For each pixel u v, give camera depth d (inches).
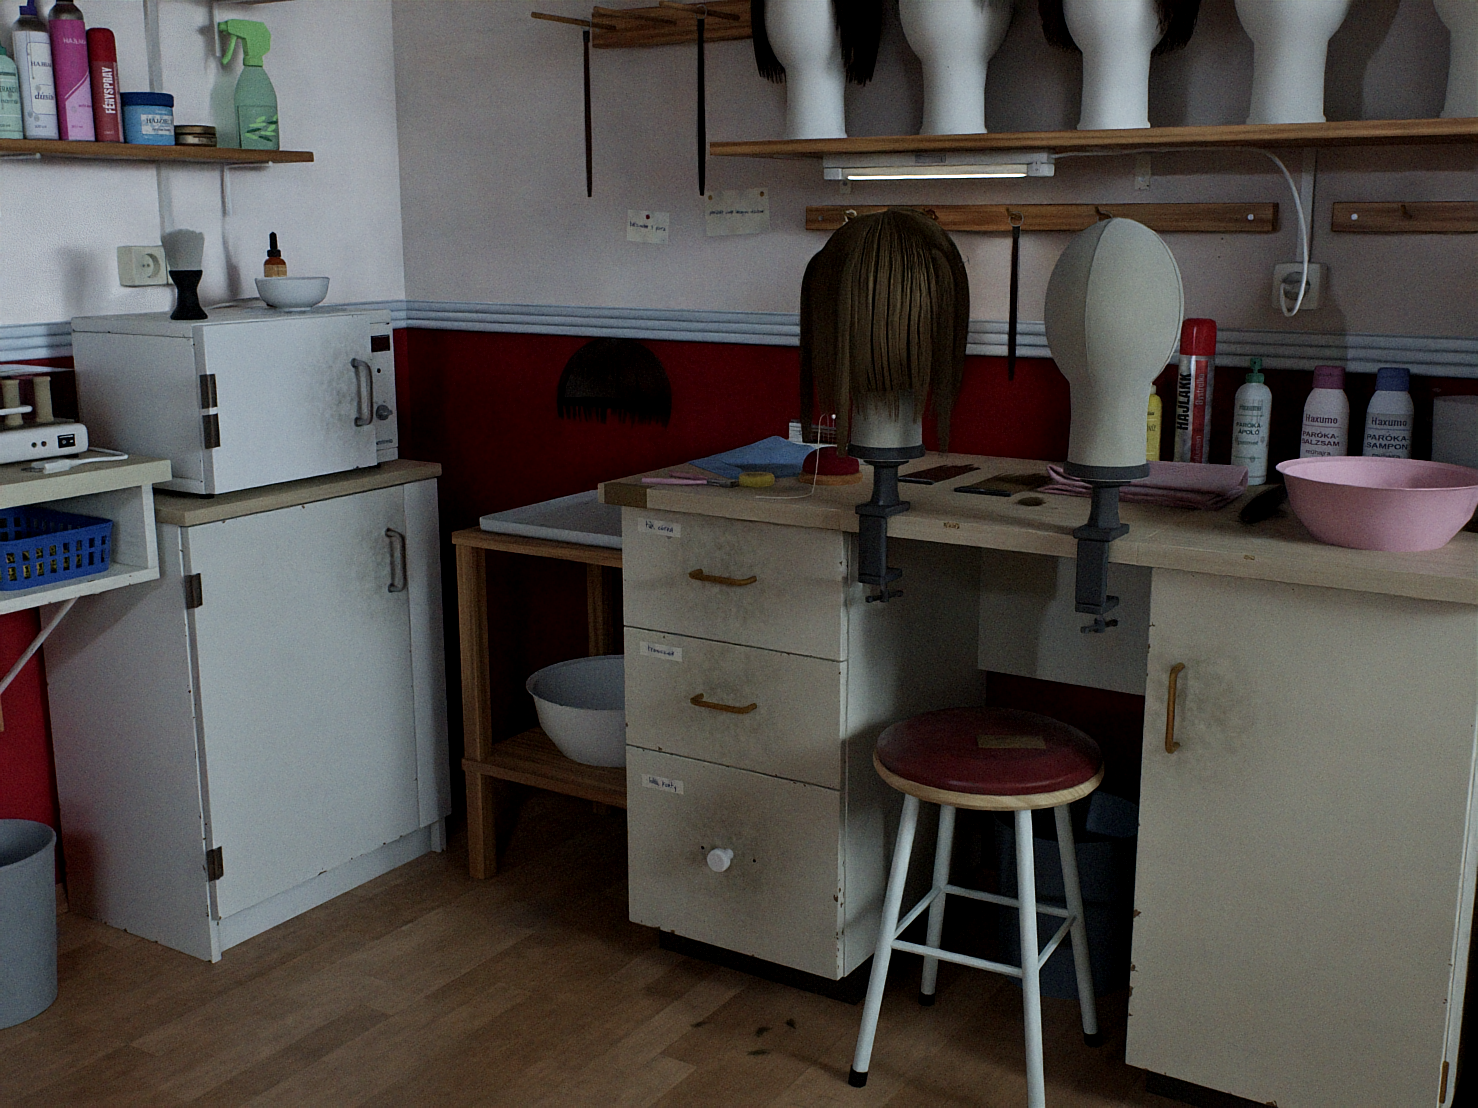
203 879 94.94
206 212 107.40
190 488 92.64
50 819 102.31
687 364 111.00
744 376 108.64
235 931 98.26
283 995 92.06
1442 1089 70.86
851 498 84.19
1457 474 73.96
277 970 95.12
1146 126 85.11
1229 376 90.90
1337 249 86.51
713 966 95.48
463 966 95.56
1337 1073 73.22
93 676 97.22
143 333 92.41
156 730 94.77
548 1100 81.04
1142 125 84.82
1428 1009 70.43
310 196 115.00
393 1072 83.74
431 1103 80.80
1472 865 71.37
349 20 116.29
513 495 121.94
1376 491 68.88
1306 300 86.27
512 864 110.61
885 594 81.22
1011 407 98.48
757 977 94.09
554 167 114.13
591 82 111.05
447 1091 81.90
